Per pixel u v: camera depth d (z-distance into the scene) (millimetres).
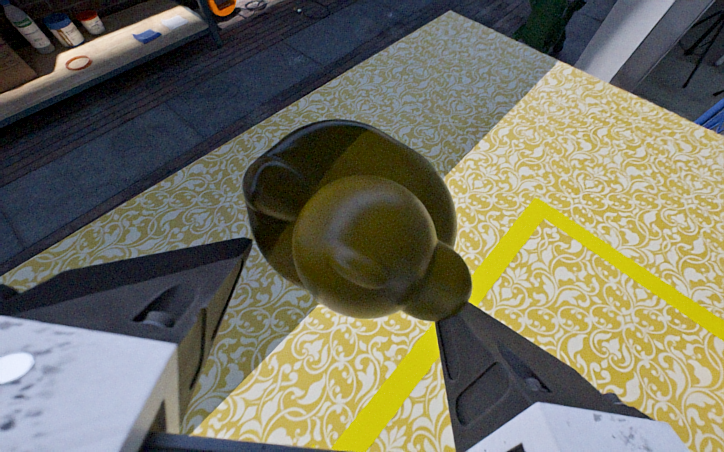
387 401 237
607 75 1176
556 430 66
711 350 260
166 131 1645
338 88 427
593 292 284
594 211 330
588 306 277
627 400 240
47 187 1447
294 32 2153
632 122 402
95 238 304
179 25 1870
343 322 267
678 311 276
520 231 315
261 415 231
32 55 1703
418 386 243
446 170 355
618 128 395
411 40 491
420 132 386
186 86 1838
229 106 1754
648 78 1951
